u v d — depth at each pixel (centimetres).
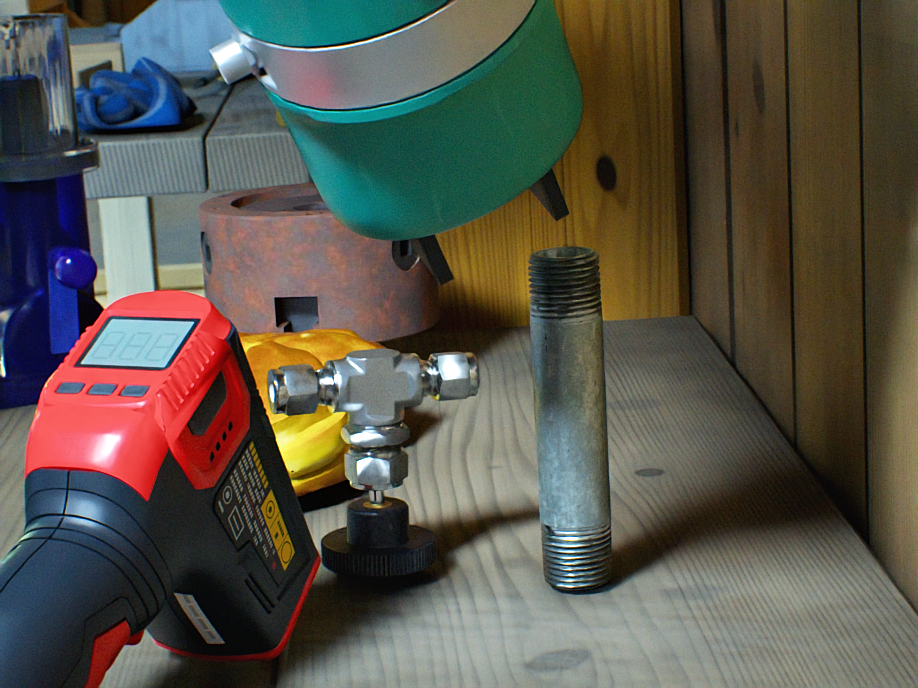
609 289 109.9
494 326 110.0
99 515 54.3
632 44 107.3
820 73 76.0
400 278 91.3
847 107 72.0
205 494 56.8
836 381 76.6
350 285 90.1
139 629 55.5
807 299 81.0
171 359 56.4
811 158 78.5
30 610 51.7
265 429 59.6
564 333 64.1
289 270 89.8
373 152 54.4
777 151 85.3
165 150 153.6
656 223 109.3
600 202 108.9
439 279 59.1
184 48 205.6
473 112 54.3
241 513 58.7
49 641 51.5
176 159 153.8
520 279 109.6
